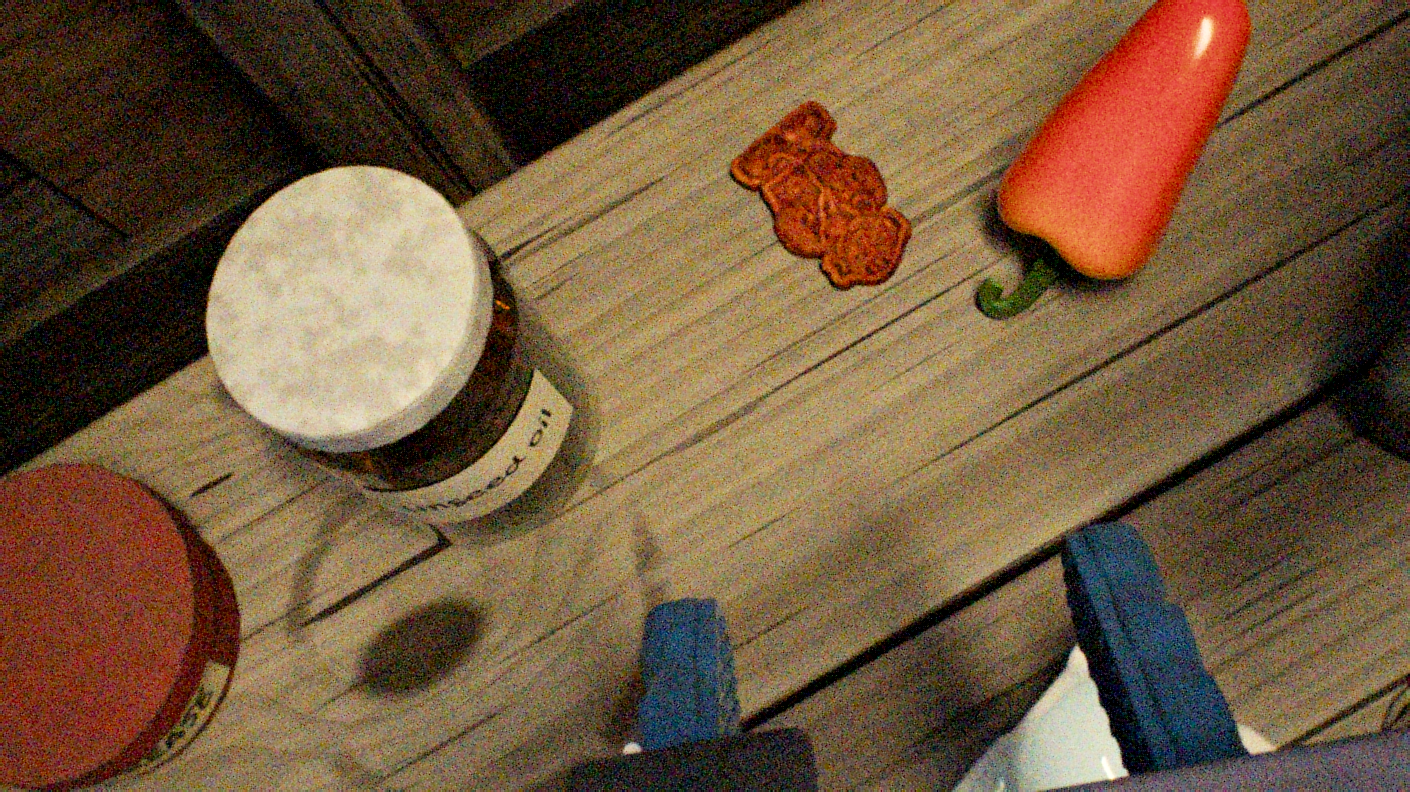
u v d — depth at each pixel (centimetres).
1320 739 44.0
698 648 29.7
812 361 50.3
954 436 48.7
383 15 45.6
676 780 21.3
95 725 47.3
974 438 48.5
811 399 49.9
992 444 48.4
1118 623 27.8
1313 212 48.4
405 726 49.6
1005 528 47.6
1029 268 49.7
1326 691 44.4
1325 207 48.3
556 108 61.9
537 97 60.6
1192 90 44.4
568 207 53.6
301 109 47.2
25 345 58.1
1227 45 44.1
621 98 63.6
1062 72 51.3
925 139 51.7
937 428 48.9
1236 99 49.9
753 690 47.7
